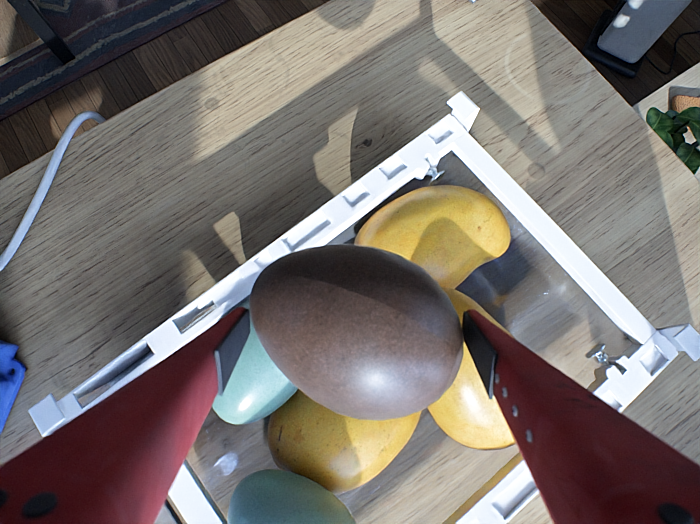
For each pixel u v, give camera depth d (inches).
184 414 3.84
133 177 13.44
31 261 12.73
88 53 49.15
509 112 14.06
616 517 2.52
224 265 12.70
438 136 11.09
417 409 5.44
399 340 4.95
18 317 12.29
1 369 11.51
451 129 11.05
